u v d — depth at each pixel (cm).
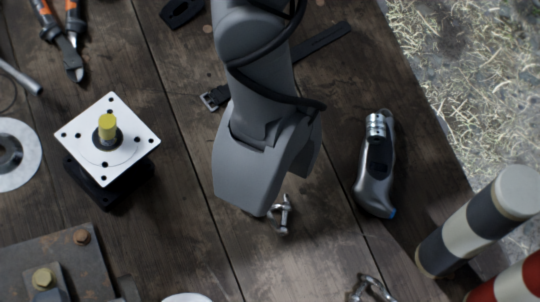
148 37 100.8
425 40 214.1
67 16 97.8
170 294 87.2
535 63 217.6
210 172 94.2
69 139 83.0
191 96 98.1
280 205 92.4
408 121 101.6
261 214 80.8
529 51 219.4
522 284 77.5
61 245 86.3
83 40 99.1
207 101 98.2
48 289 82.2
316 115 79.5
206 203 92.5
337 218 94.3
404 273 92.6
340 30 105.6
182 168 93.8
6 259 84.6
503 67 215.4
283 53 68.5
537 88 214.3
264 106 73.8
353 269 91.9
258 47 66.9
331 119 99.9
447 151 100.6
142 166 90.6
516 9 225.2
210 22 103.2
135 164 83.7
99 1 101.9
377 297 90.9
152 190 92.0
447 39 215.5
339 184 96.3
